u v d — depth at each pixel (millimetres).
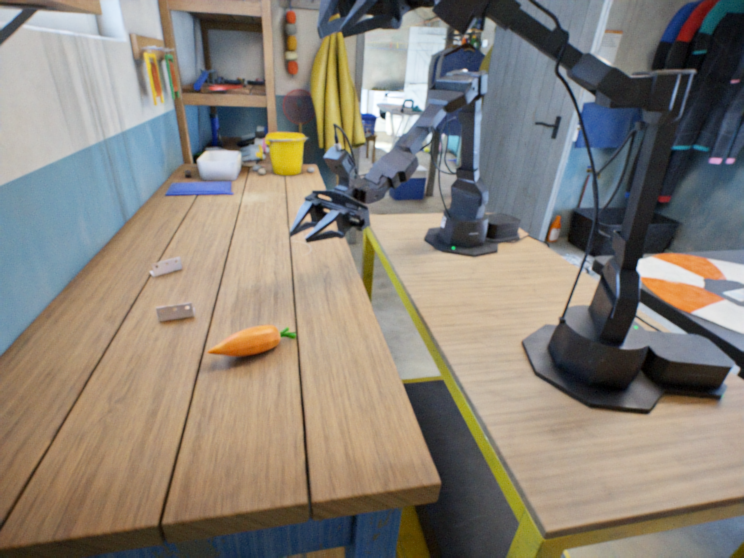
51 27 904
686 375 611
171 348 625
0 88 627
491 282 918
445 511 1065
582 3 1977
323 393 553
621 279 563
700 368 603
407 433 499
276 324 694
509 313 803
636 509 447
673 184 3171
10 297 628
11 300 630
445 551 976
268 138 1544
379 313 2366
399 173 817
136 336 648
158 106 1451
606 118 3056
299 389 559
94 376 563
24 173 676
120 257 898
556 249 3365
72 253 817
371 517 498
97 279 805
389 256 1021
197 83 1656
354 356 627
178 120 1693
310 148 2854
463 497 1103
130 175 1151
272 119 1758
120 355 605
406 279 913
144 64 1318
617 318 571
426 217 1305
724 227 3017
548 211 2331
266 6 1562
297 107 2691
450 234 1074
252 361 605
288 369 593
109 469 438
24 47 692
